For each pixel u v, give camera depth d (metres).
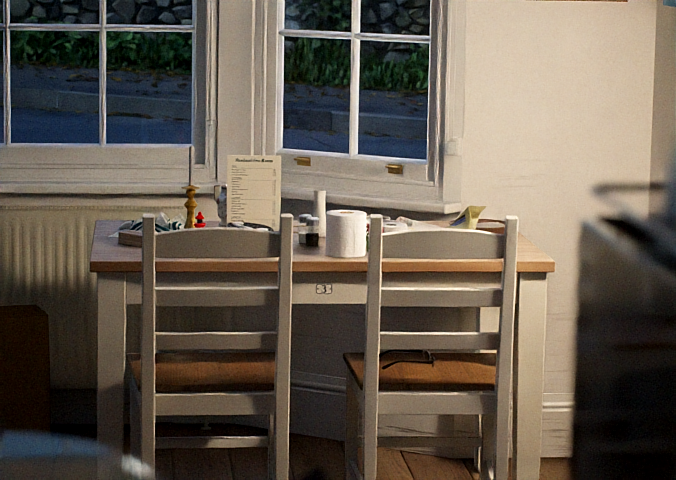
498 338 5.001
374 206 6.006
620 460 1.376
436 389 5.061
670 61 5.745
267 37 6.207
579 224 1.507
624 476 1.364
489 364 5.285
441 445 5.429
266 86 6.232
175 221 5.454
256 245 4.885
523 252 5.301
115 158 6.303
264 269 5.098
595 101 5.928
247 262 5.090
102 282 5.078
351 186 6.113
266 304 4.933
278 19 6.187
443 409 5.043
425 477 5.839
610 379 1.406
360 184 6.096
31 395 5.969
